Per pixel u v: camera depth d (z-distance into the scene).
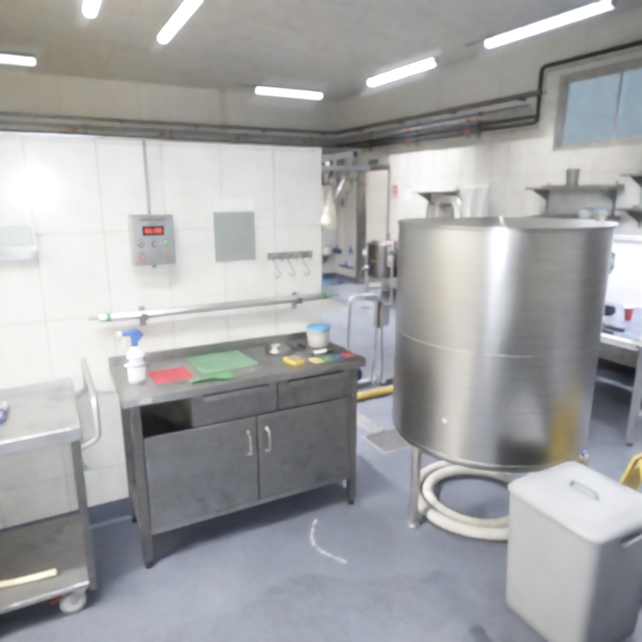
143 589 2.309
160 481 2.366
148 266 2.596
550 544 1.955
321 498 2.996
